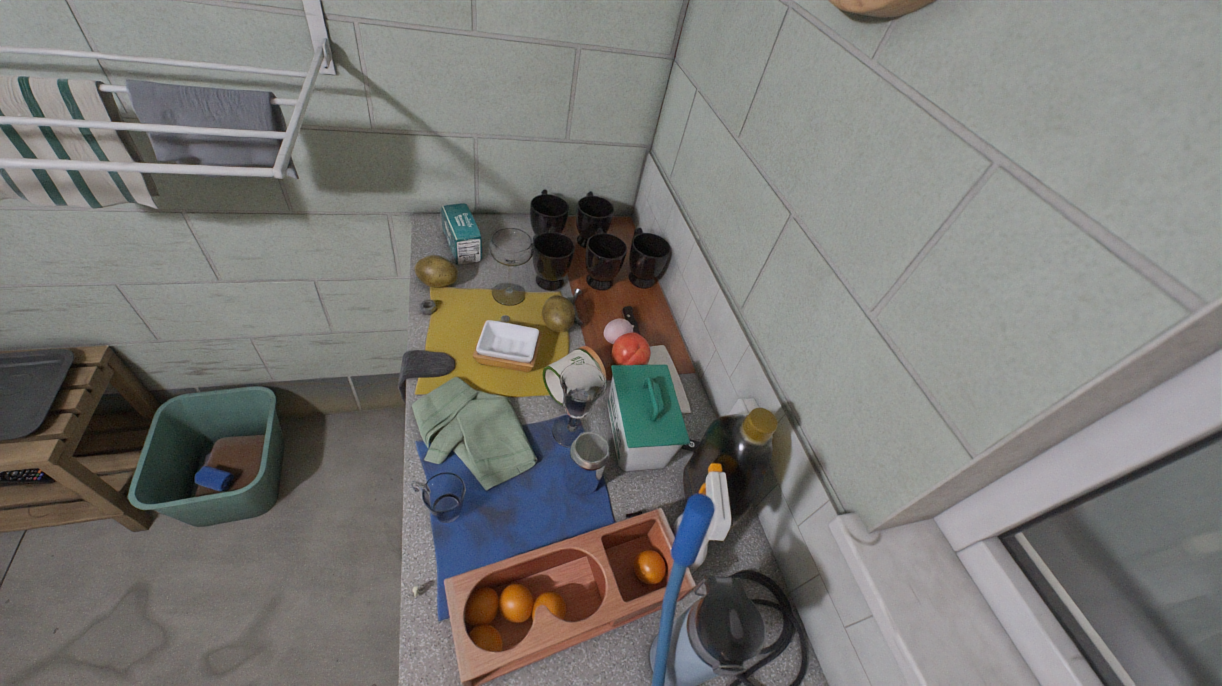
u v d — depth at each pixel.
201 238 1.206
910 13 0.562
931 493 0.579
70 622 1.315
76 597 1.351
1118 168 0.395
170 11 0.878
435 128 1.146
